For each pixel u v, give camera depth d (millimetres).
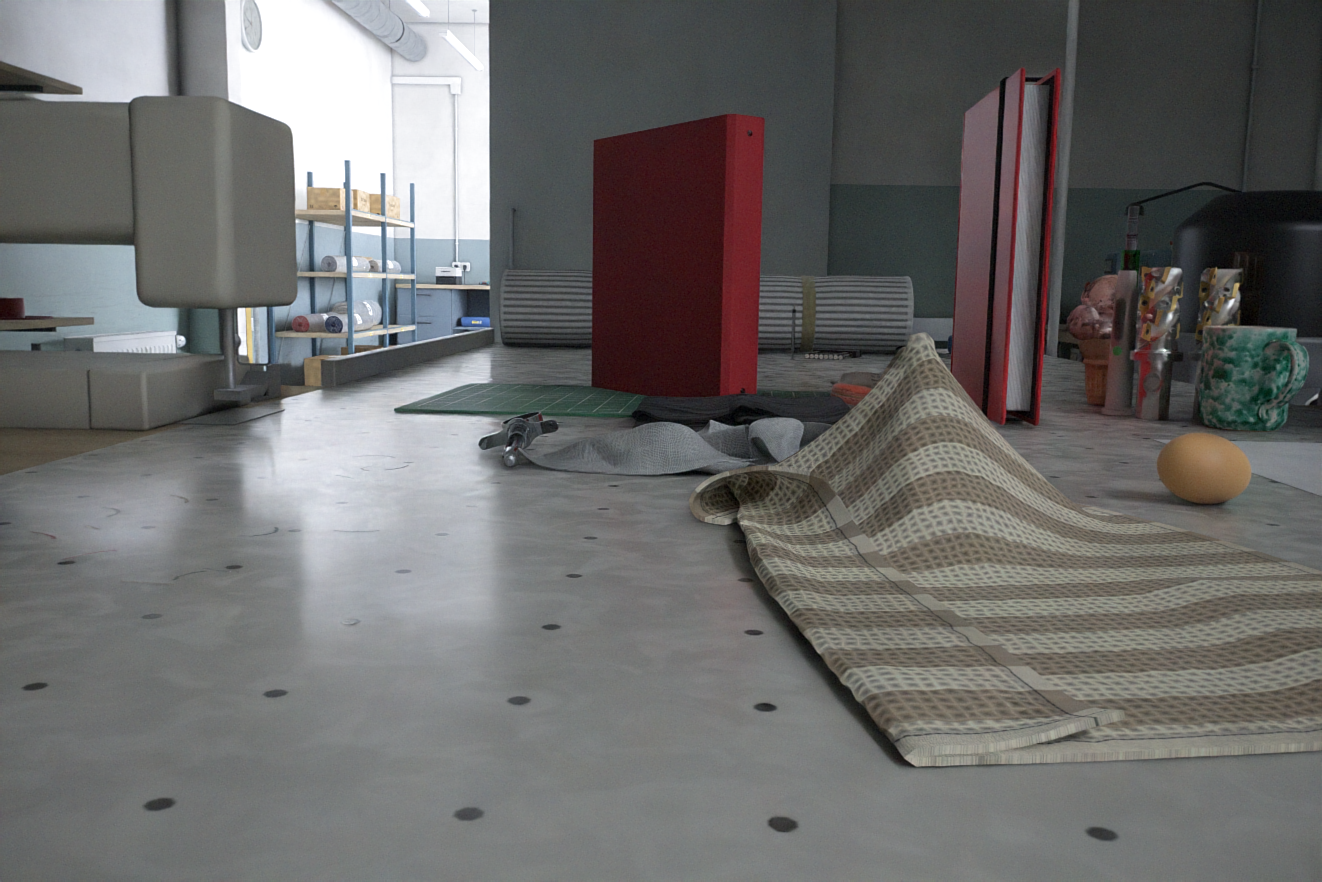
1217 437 677
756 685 361
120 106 931
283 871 243
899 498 547
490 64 4521
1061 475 789
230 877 240
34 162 935
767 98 4506
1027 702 335
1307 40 4466
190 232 934
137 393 923
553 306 2183
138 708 333
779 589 449
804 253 4585
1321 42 4466
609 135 4544
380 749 307
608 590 471
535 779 290
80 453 809
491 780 289
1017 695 340
